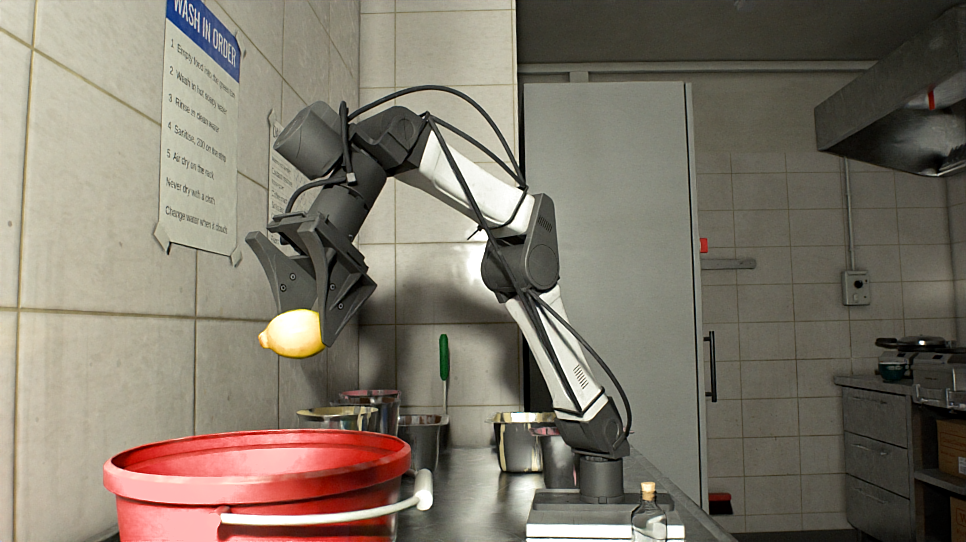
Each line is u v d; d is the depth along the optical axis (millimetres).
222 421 861
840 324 3608
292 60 1180
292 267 736
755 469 3552
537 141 1750
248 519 406
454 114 1739
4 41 478
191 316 781
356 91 1708
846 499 3498
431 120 796
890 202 3658
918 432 2900
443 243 1712
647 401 1691
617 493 977
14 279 489
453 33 1757
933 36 2582
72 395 555
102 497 593
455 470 1363
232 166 907
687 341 1702
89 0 584
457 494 1159
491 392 1679
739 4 2932
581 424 955
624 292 1714
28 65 505
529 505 1078
